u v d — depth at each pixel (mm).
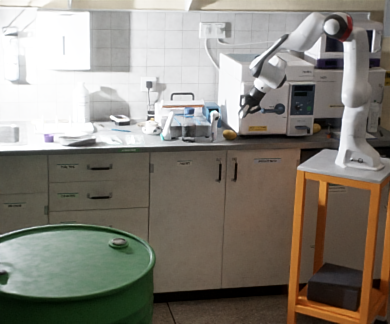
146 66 4366
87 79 4316
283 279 4250
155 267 4071
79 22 4116
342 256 4289
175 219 4022
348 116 3591
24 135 3973
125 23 4277
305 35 3568
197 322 4003
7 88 4239
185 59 4402
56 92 4300
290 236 4189
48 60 4135
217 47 4422
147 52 4346
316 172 3557
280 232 4170
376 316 4139
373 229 3489
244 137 4093
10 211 3827
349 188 4185
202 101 4210
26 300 2265
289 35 3616
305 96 4031
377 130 4338
